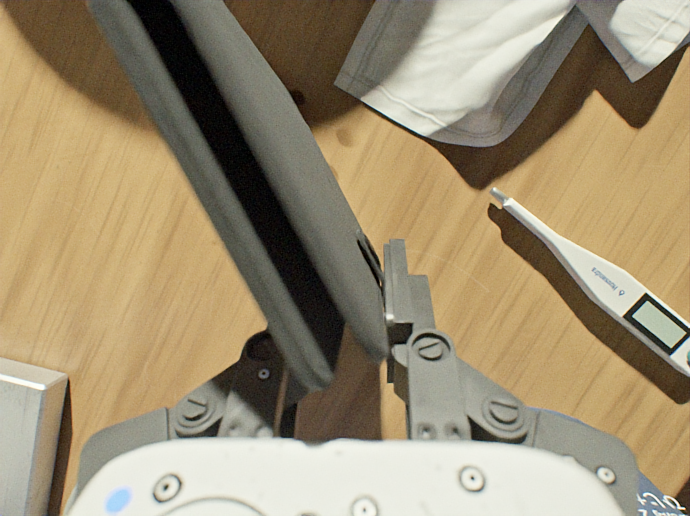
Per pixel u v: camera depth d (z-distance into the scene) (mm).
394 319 111
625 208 201
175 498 74
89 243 220
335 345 92
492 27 177
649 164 198
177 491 75
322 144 206
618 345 210
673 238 202
